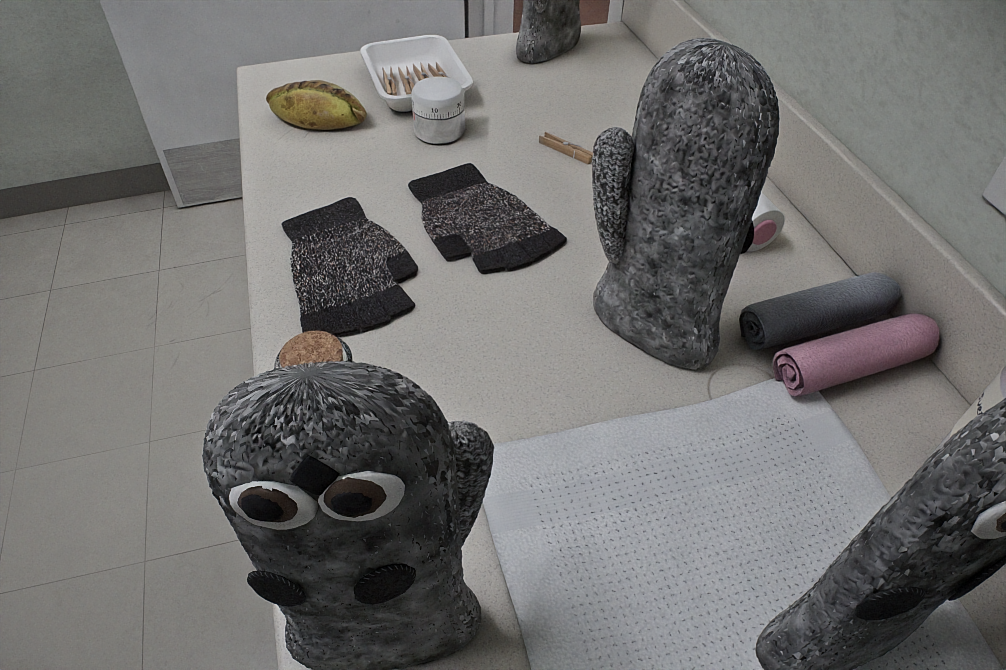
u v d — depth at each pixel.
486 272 0.677
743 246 0.524
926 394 0.587
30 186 2.096
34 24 1.780
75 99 1.954
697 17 0.876
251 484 0.262
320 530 0.291
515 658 0.439
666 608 0.459
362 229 0.708
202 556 1.414
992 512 0.263
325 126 0.835
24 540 1.424
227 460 0.256
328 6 1.855
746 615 0.456
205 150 2.054
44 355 1.766
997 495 0.259
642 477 0.527
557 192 0.768
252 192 0.761
